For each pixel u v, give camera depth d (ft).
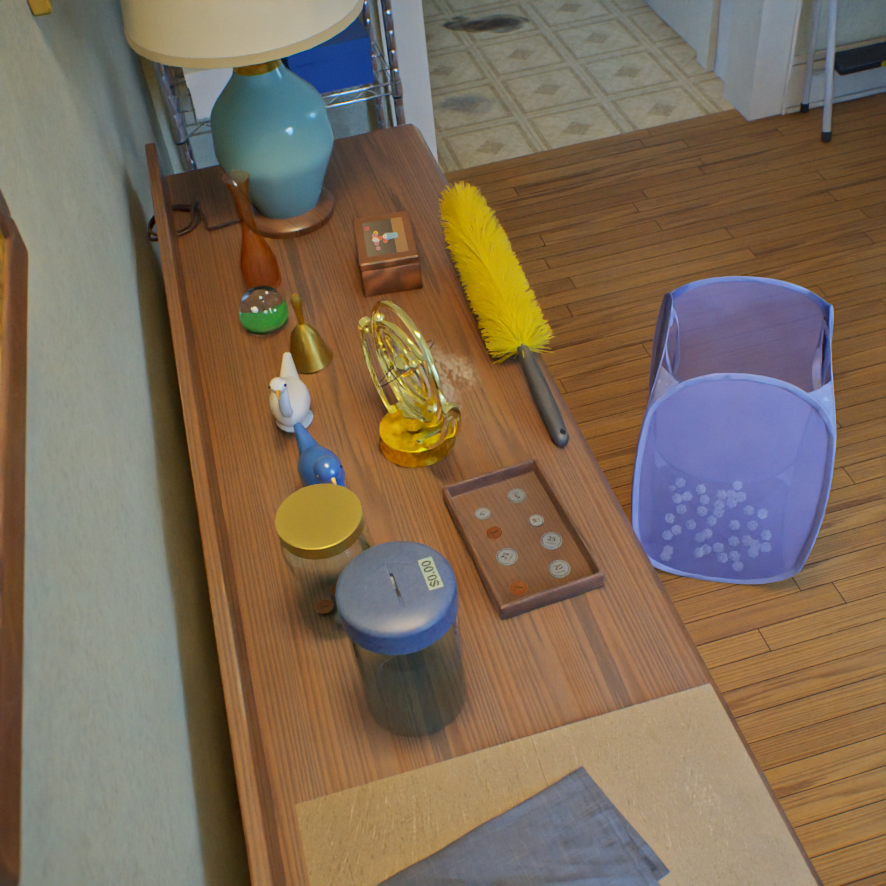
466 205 4.939
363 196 5.619
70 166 3.791
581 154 11.323
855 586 7.166
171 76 9.385
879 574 7.217
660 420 6.249
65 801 1.855
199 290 5.157
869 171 10.620
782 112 11.500
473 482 4.035
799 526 6.586
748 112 11.447
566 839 3.075
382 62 9.299
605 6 13.814
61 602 2.165
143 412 4.017
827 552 7.384
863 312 9.127
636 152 11.254
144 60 9.429
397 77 8.810
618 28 13.336
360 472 4.204
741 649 6.902
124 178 5.516
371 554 3.141
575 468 4.117
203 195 5.768
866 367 8.647
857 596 7.109
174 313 4.578
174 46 4.424
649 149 11.274
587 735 3.308
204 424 4.260
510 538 3.884
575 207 10.632
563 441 4.166
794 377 7.138
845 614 7.018
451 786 3.229
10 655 1.536
